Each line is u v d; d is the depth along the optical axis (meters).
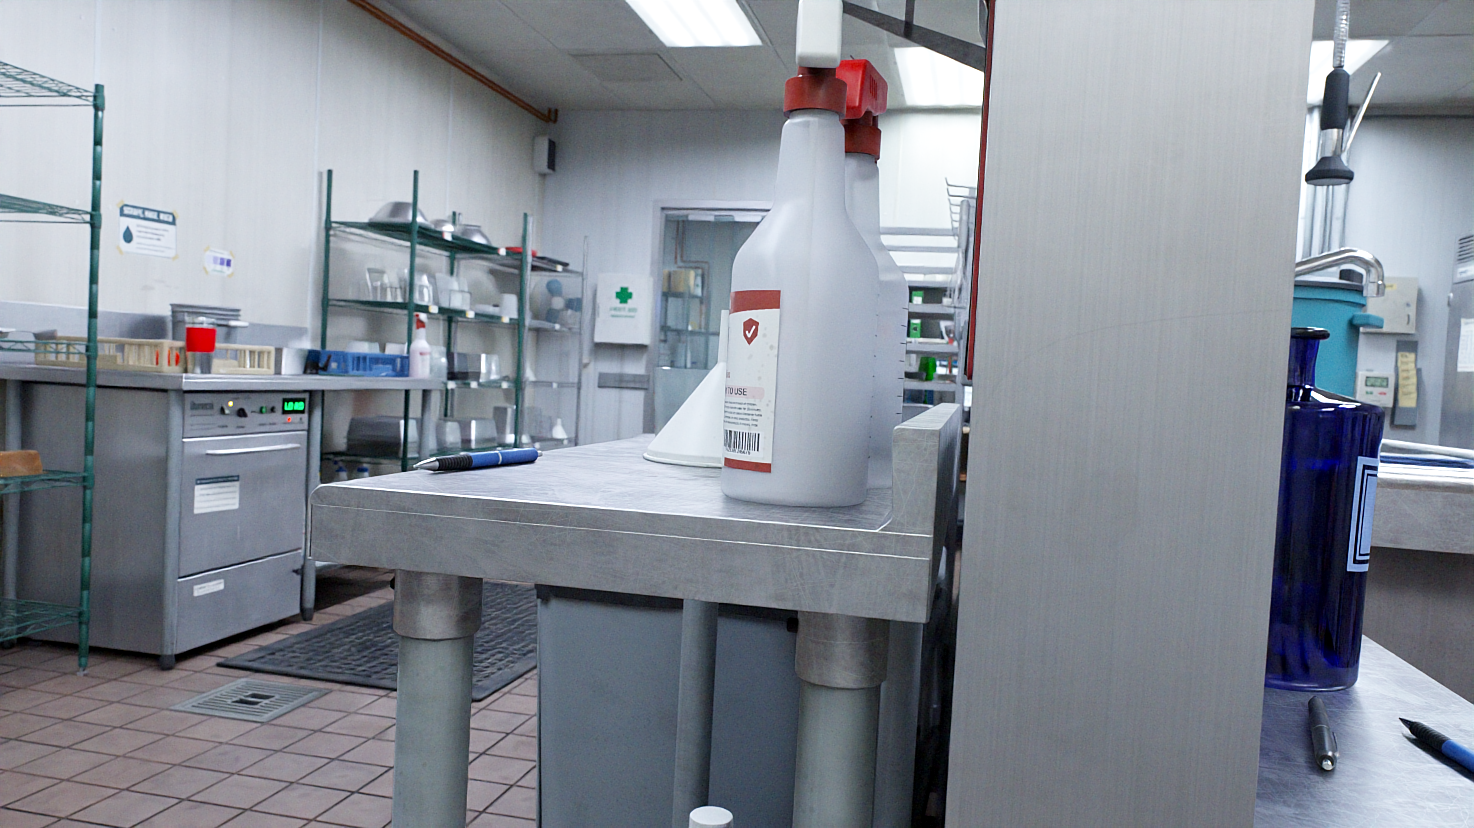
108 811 2.198
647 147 7.083
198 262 4.094
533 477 0.640
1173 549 0.439
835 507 0.570
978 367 0.454
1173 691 0.441
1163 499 0.439
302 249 4.715
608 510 0.520
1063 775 0.451
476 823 2.234
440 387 4.608
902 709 1.125
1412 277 6.021
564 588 1.344
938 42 1.081
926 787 2.053
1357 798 0.507
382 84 5.254
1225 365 0.433
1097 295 0.443
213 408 3.300
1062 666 0.450
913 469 0.487
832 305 0.557
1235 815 0.437
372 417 4.971
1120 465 0.443
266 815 2.218
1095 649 0.447
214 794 2.309
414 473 0.627
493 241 6.551
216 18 4.108
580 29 5.471
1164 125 0.435
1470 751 0.556
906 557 0.489
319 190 4.809
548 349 7.280
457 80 5.987
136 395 3.215
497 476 0.635
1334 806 0.495
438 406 5.998
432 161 5.772
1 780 2.323
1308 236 6.145
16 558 3.296
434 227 5.161
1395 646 1.208
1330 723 0.625
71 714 2.757
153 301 3.883
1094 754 0.448
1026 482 0.451
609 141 7.141
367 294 5.237
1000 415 0.453
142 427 3.214
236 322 3.840
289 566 3.728
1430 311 6.077
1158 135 0.436
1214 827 0.439
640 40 5.601
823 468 0.561
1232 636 0.435
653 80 6.296
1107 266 0.442
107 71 3.618
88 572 3.069
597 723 1.353
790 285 0.556
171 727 2.704
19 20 3.281
